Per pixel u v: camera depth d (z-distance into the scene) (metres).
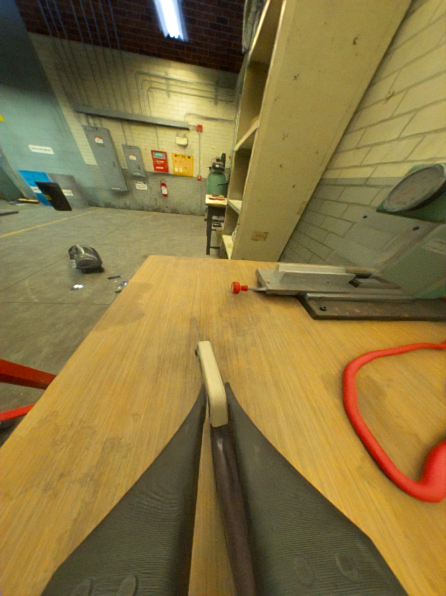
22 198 4.539
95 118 3.476
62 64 2.908
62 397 0.160
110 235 2.891
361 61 0.572
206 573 0.095
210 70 3.063
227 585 0.093
